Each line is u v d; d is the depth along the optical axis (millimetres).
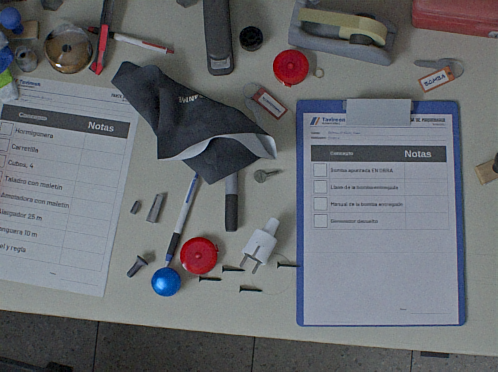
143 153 1357
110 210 1340
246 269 1319
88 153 1358
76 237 1333
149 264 1324
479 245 1319
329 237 1321
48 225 1338
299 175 1341
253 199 1340
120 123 1366
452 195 1330
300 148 1349
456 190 1332
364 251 1316
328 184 1337
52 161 1357
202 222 1334
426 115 1355
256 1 1402
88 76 1383
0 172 1356
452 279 1305
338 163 1343
